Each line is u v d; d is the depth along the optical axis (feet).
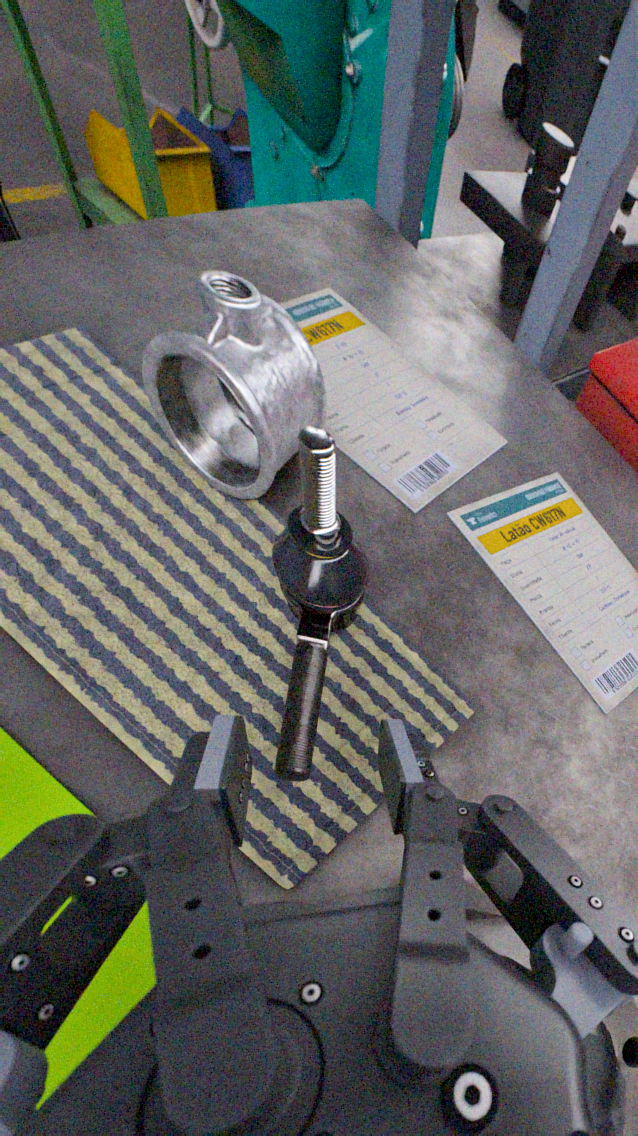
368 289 1.044
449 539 0.929
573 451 1.169
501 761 0.840
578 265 1.044
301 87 1.870
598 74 7.305
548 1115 0.170
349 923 0.221
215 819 0.259
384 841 0.722
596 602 1.039
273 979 0.189
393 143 1.058
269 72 1.872
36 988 0.191
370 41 1.811
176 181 3.175
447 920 0.215
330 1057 0.169
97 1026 0.526
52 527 0.636
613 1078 0.530
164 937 0.174
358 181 2.336
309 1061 0.167
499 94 8.634
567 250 1.030
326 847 0.674
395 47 0.898
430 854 0.249
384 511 0.885
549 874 0.280
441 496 0.951
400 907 0.237
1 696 0.575
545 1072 0.183
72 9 4.705
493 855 0.343
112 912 0.251
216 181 3.529
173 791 0.283
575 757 0.908
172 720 0.637
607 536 1.119
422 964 0.184
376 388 0.957
